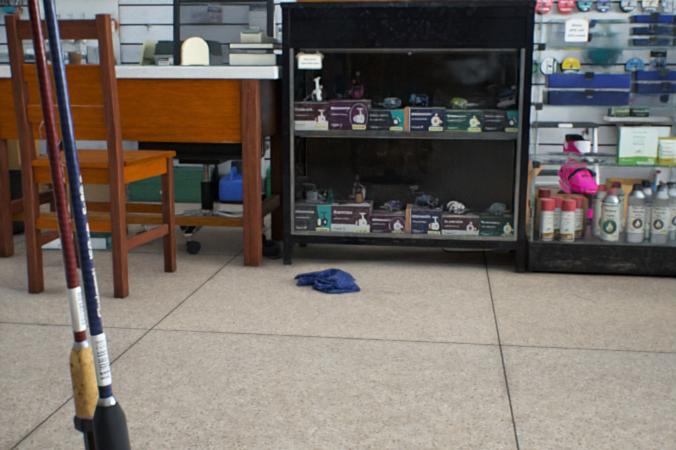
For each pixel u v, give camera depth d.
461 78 3.384
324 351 2.255
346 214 3.228
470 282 2.995
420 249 3.545
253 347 2.286
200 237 3.781
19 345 2.295
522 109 3.035
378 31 3.053
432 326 2.479
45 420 1.805
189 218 3.357
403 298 2.782
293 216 3.220
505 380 2.048
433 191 3.481
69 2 4.887
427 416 1.834
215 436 1.730
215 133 3.165
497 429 1.769
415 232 3.203
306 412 1.853
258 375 2.076
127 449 0.620
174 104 3.166
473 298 2.785
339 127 3.174
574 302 2.741
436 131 3.126
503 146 3.410
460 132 3.100
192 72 3.117
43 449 1.668
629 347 2.297
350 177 3.529
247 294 2.825
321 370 2.113
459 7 2.998
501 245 3.133
